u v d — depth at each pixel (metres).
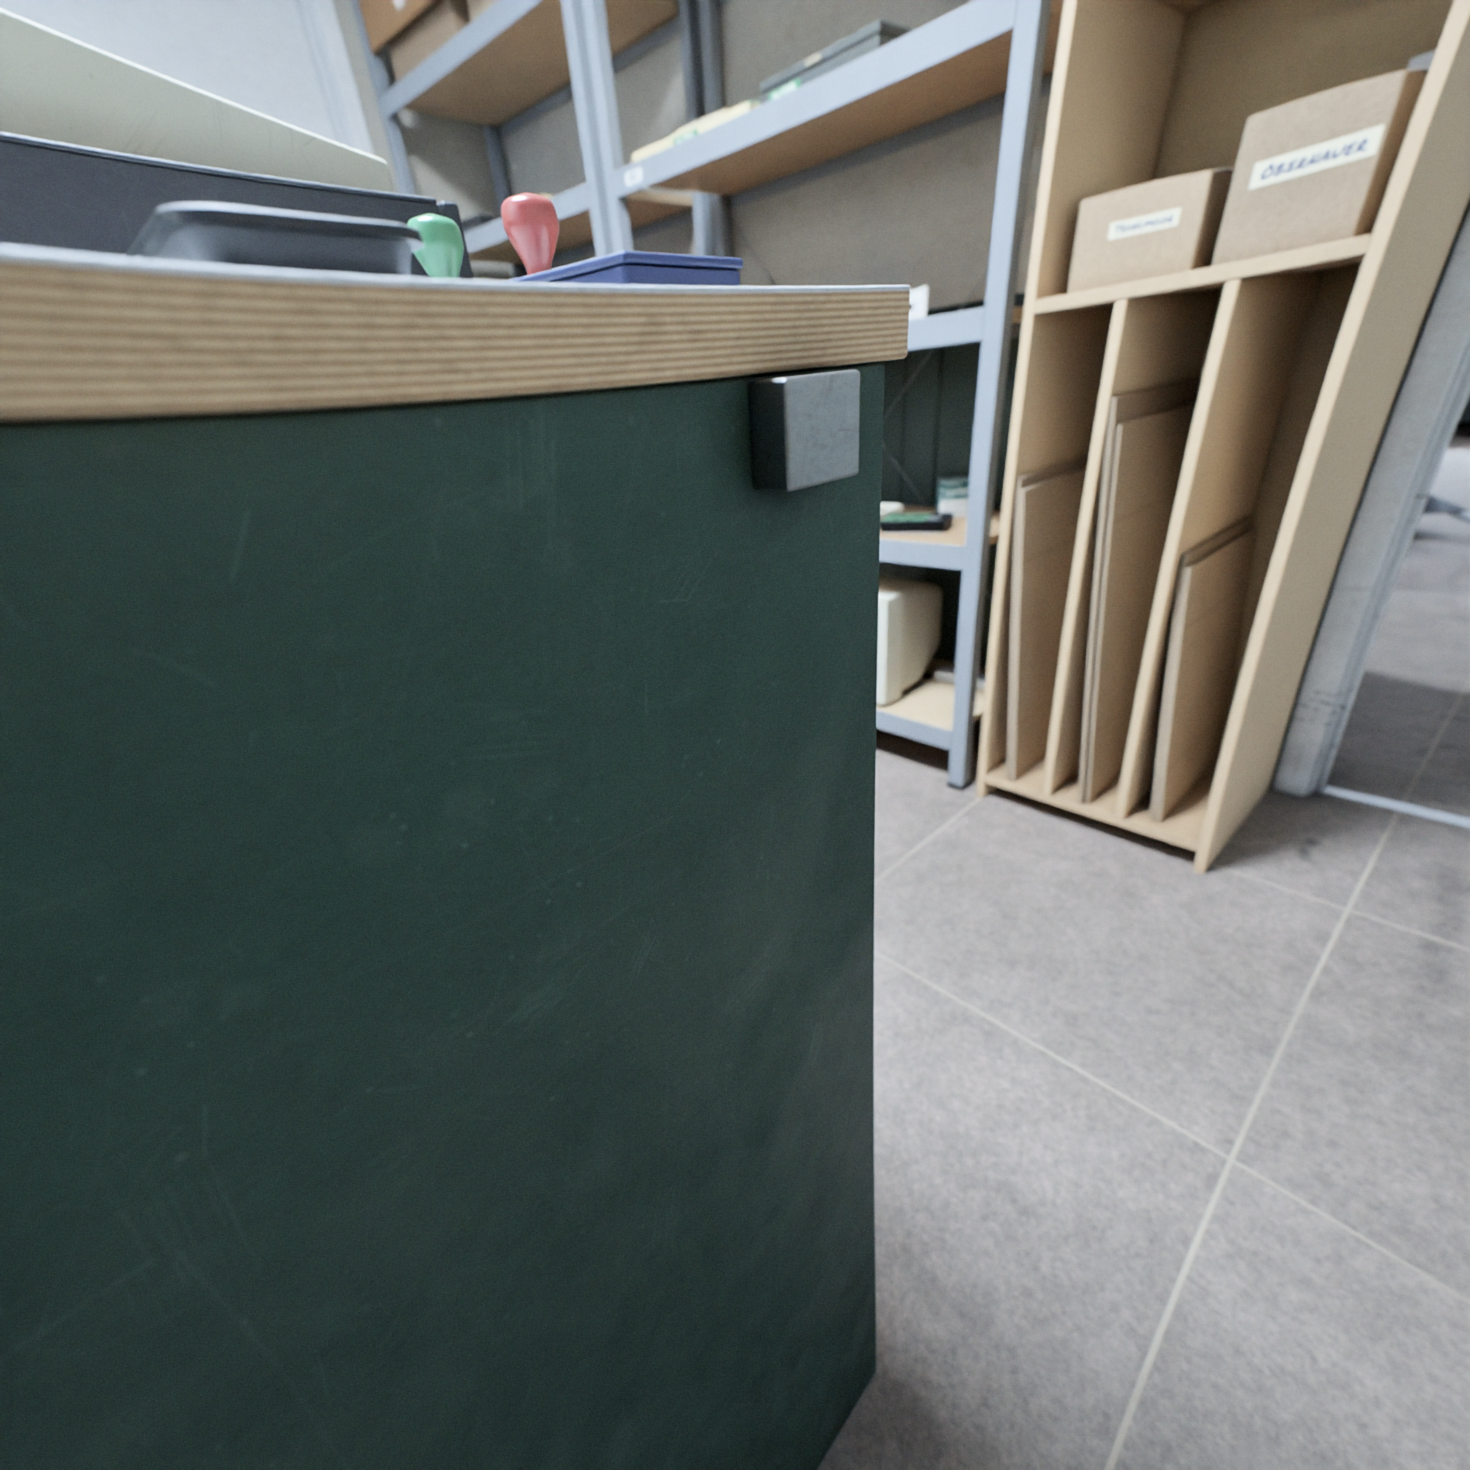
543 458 0.254
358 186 0.581
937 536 1.577
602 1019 0.349
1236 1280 0.802
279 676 0.216
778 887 0.423
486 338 0.227
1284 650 1.300
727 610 0.335
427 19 2.169
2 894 0.190
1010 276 1.257
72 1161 0.217
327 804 0.235
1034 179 1.535
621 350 0.259
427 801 0.257
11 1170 0.208
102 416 0.177
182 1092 0.230
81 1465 0.244
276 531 0.206
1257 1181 0.885
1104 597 1.324
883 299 0.346
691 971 0.387
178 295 0.179
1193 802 1.463
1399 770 1.625
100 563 0.185
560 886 0.309
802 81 1.443
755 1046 0.449
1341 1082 0.990
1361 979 1.134
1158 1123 0.948
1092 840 1.474
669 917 0.363
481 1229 0.331
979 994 1.144
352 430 0.213
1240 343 1.130
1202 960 1.179
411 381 0.216
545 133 2.491
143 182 0.481
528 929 0.303
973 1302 0.792
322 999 0.251
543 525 0.260
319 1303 0.284
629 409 0.272
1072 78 1.136
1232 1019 1.079
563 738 0.290
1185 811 1.437
